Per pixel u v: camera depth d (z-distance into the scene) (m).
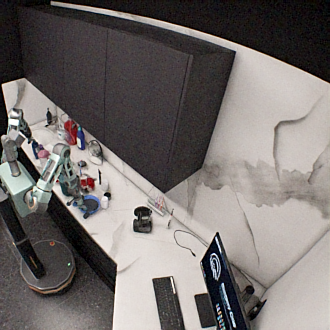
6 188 1.413
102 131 1.507
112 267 1.762
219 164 1.426
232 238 1.591
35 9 1.644
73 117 1.731
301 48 0.869
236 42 1.058
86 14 1.489
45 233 2.625
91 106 1.485
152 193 2.037
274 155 1.155
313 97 0.912
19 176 1.390
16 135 1.253
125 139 1.363
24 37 1.907
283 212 1.237
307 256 1.139
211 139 1.394
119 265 1.556
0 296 1.949
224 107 1.249
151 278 1.519
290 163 1.108
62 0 1.876
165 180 1.259
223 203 1.525
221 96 1.204
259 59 1.011
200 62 0.906
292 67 0.923
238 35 1.035
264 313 1.110
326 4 0.736
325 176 1.000
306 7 0.784
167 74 0.970
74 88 1.556
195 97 1.021
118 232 1.763
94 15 1.466
